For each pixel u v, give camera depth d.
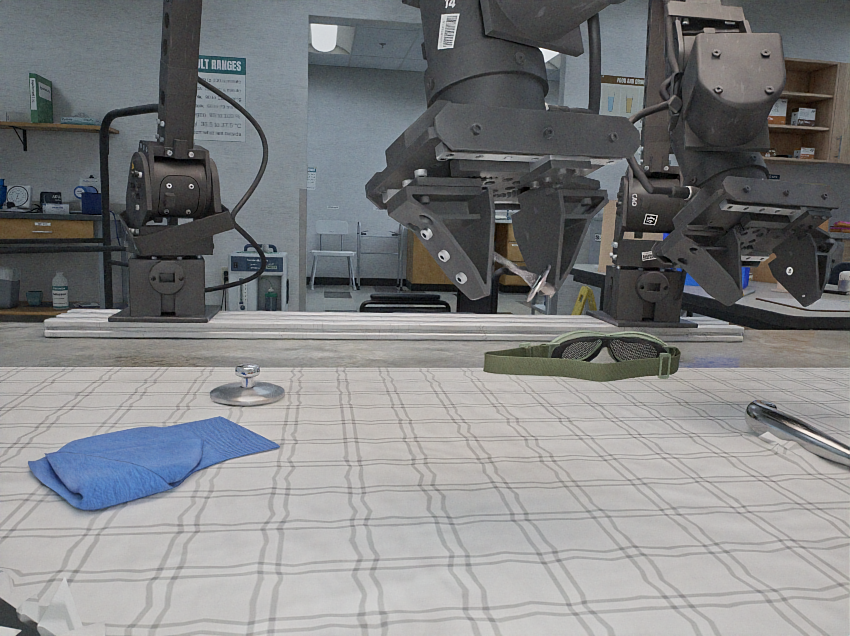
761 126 0.512
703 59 0.496
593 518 0.357
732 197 0.478
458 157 0.305
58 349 0.723
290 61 4.679
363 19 4.719
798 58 4.880
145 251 0.777
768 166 5.321
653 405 0.582
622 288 0.893
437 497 0.377
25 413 0.498
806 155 5.090
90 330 0.792
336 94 8.383
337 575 0.292
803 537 0.342
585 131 0.321
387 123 8.529
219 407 0.532
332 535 0.328
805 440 0.461
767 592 0.289
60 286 4.276
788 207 0.504
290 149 4.772
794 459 0.452
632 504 0.376
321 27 6.633
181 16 0.720
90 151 4.582
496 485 0.397
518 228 0.371
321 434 0.476
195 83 0.752
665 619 0.267
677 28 0.593
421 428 0.497
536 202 0.354
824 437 0.454
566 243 0.361
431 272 8.300
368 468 0.416
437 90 0.337
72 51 4.468
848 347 0.907
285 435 0.471
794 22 5.167
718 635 0.258
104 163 2.549
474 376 0.665
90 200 4.131
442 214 0.319
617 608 0.274
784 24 5.158
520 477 0.410
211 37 4.580
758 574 0.304
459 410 0.547
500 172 0.324
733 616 0.271
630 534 0.340
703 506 0.376
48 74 4.468
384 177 0.339
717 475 0.424
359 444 0.458
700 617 0.269
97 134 4.571
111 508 0.348
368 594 0.278
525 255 0.366
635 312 0.897
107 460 0.359
